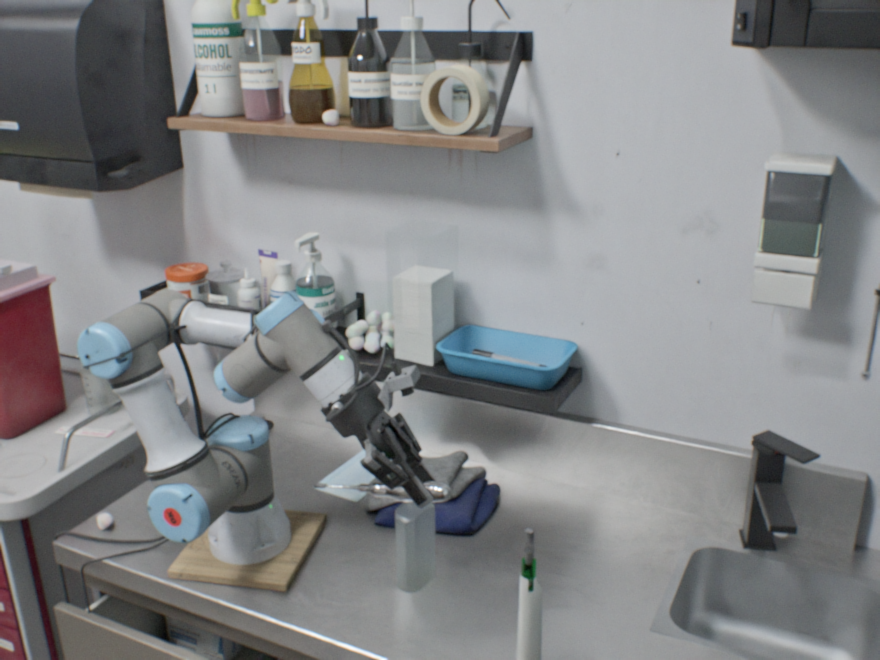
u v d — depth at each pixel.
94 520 1.514
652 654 1.193
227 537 1.362
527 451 1.613
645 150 1.358
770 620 1.411
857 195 1.246
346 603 1.301
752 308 1.366
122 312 1.211
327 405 1.082
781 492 1.337
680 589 1.341
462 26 1.424
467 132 1.379
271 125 1.485
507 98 1.360
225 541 1.363
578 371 1.512
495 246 1.529
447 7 1.424
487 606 1.290
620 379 1.507
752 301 1.282
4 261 1.740
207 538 1.434
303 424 1.831
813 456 1.303
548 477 1.611
